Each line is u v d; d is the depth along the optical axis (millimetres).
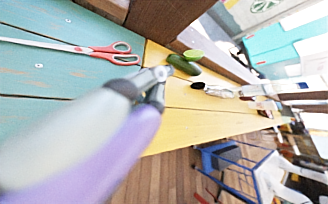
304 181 2631
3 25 125
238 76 492
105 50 180
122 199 863
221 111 415
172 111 243
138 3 181
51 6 161
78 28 175
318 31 2432
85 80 158
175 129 232
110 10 191
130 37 235
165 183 1115
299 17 2740
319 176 1041
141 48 245
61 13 166
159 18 208
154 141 194
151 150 186
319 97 994
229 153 1457
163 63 275
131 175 952
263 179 902
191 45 295
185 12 192
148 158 1087
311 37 2499
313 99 1019
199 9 185
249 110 587
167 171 1168
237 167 2048
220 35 4289
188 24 219
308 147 4024
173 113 243
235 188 1809
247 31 4813
